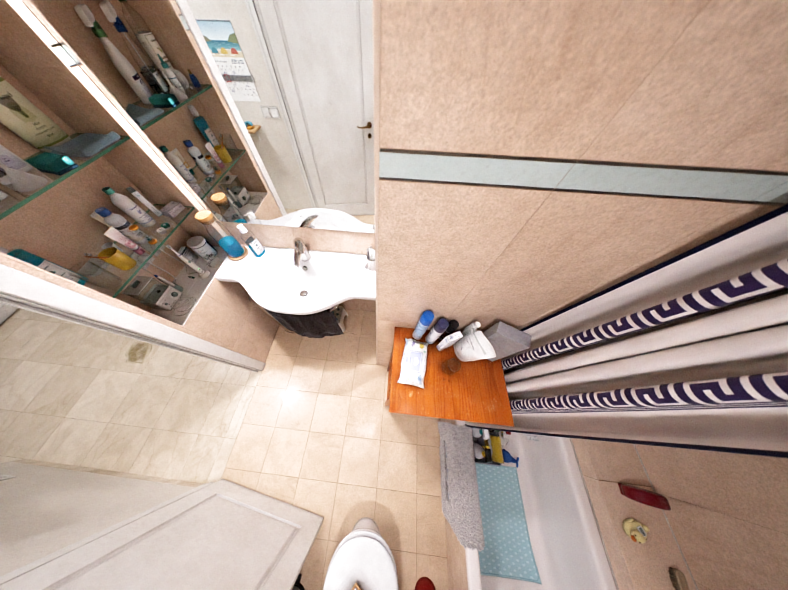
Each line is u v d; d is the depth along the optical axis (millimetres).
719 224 326
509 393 870
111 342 1864
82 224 805
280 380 1709
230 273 1196
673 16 170
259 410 1595
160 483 1308
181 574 727
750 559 718
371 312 2042
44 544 762
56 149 668
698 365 356
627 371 423
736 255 322
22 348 1829
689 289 388
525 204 330
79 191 790
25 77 636
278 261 1246
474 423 1072
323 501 1332
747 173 262
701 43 180
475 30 186
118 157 838
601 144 251
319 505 1322
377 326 914
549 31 182
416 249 449
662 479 953
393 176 312
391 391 750
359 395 1655
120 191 907
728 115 218
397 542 1242
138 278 964
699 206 305
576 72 202
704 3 163
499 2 172
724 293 310
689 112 219
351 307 2015
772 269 273
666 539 895
